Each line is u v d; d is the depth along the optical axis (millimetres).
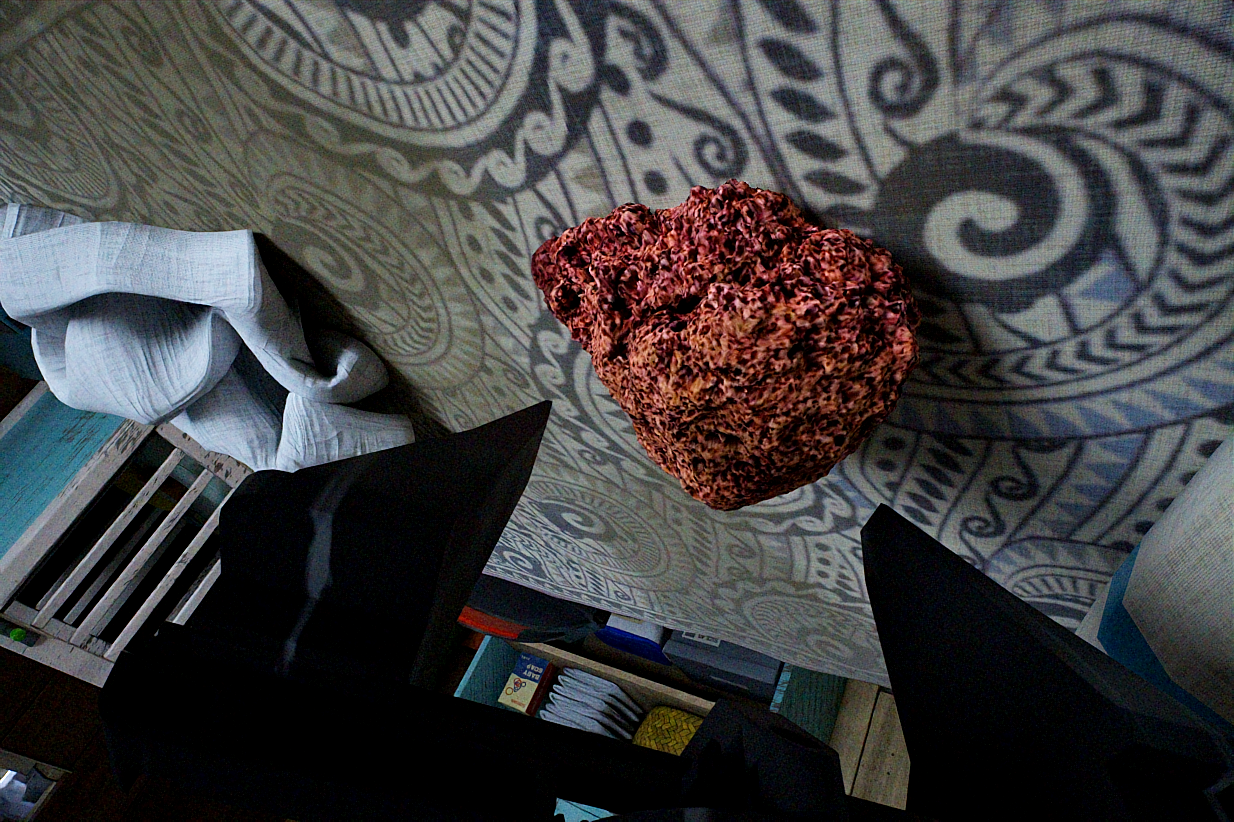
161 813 2296
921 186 188
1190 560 198
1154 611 219
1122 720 108
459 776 104
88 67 304
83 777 2105
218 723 95
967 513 302
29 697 1975
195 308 419
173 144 326
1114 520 265
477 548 130
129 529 2127
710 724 113
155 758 94
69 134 363
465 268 307
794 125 190
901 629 160
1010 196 180
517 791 105
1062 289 195
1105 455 242
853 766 2000
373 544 96
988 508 293
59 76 322
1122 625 238
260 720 99
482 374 375
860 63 171
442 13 210
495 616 1094
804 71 178
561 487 461
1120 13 142
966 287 207
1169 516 222
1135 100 152
